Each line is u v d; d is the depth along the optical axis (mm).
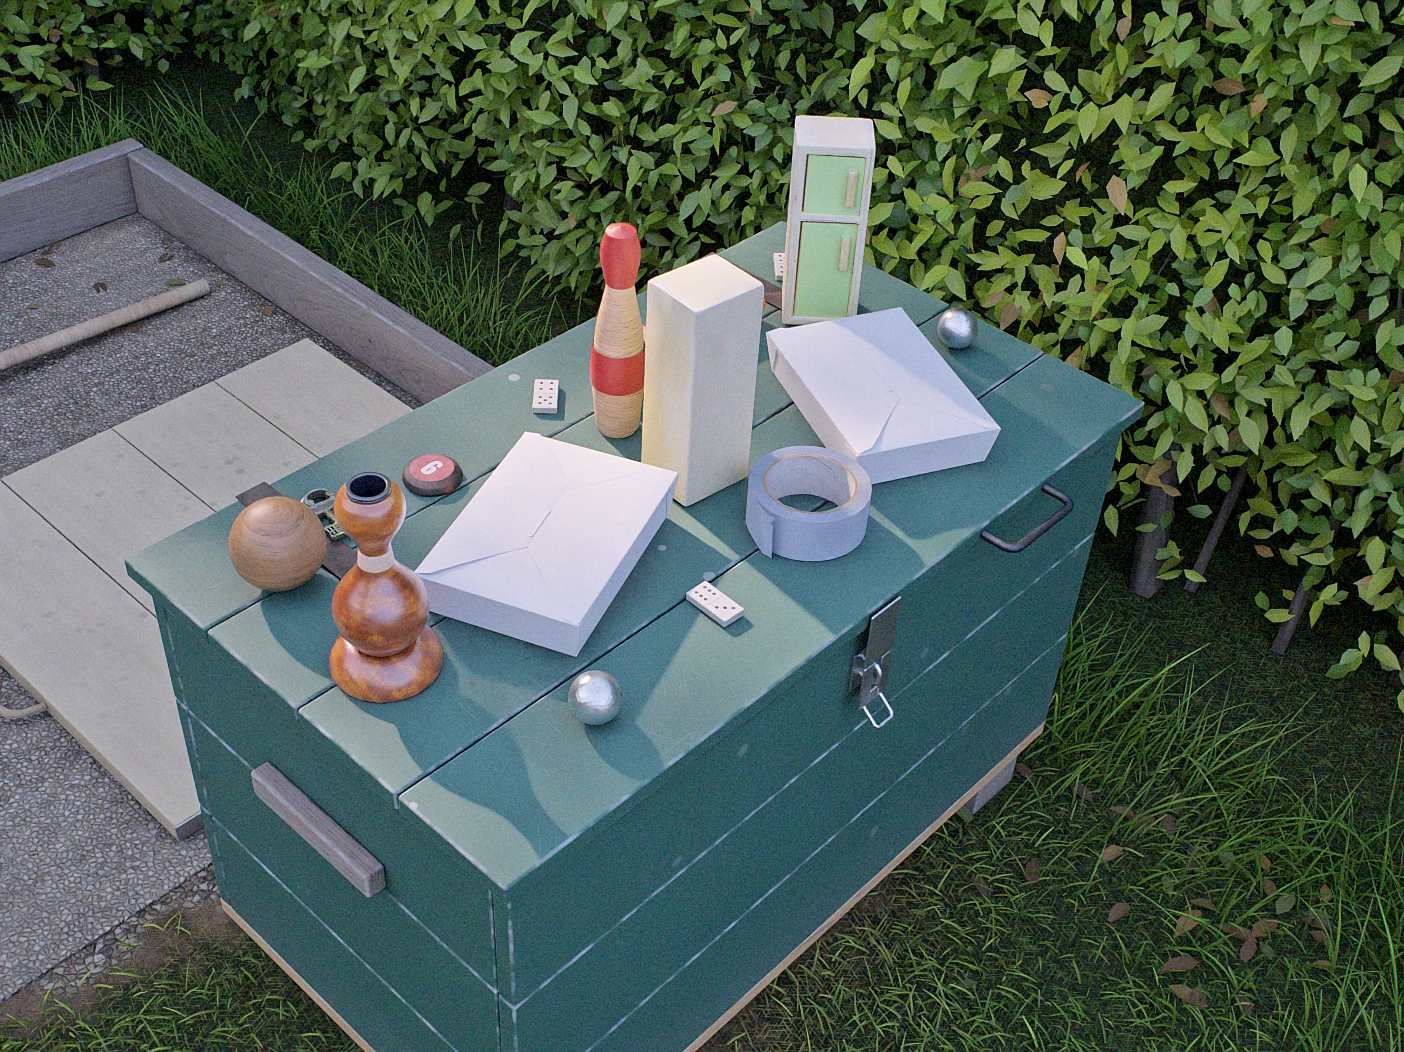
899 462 1531
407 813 1229
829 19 2185
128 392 2524
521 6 2429
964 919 1842
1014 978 1797
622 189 2615
